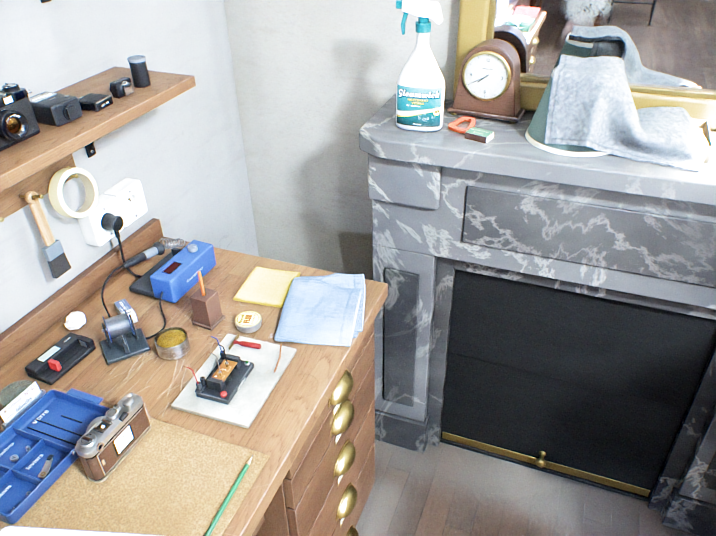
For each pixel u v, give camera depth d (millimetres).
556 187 1295
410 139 1331
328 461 1277
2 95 932
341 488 1416
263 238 2029
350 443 1381
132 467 957
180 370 1138
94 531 869
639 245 1293
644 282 1342
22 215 1153
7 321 1169
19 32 1075
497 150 1276
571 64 1268
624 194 1251
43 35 1121
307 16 1553
